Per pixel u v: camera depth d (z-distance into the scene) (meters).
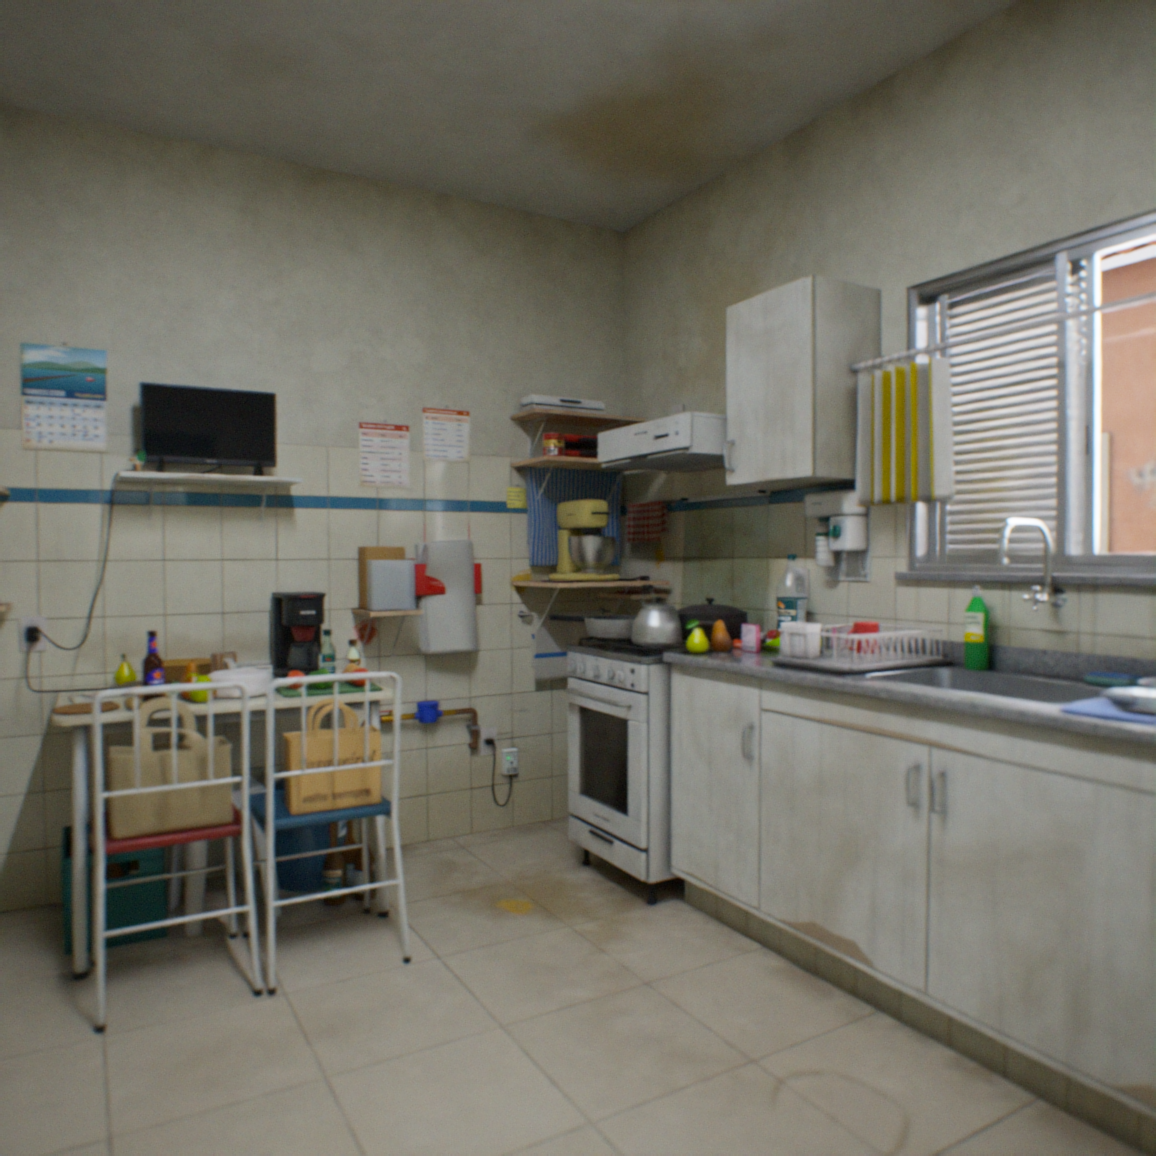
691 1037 2.159
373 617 3.547
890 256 2.769
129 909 2.679
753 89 2.841
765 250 3.273
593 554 3.647
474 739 3.723
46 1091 1.917
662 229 3.842
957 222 2.553
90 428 3.016
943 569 2.642
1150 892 1.628
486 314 3.772
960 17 2.439
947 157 2.576
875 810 2.208
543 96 2.884
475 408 3.756
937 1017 2.120
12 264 2.890
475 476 3.760
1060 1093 1.845
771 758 2.541
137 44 2.546
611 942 2.706
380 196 3.524
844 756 2.296
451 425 3.696
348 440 3.483
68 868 2.592
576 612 3.970
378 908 2.974
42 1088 1.928
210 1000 2.339
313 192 3.389
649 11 2.425
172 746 2.265
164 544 3.150
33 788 2.954
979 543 2.574
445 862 3.429
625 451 3.296
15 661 2.920
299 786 2.518
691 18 2.457
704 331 3.601
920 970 2.091
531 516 3.820
